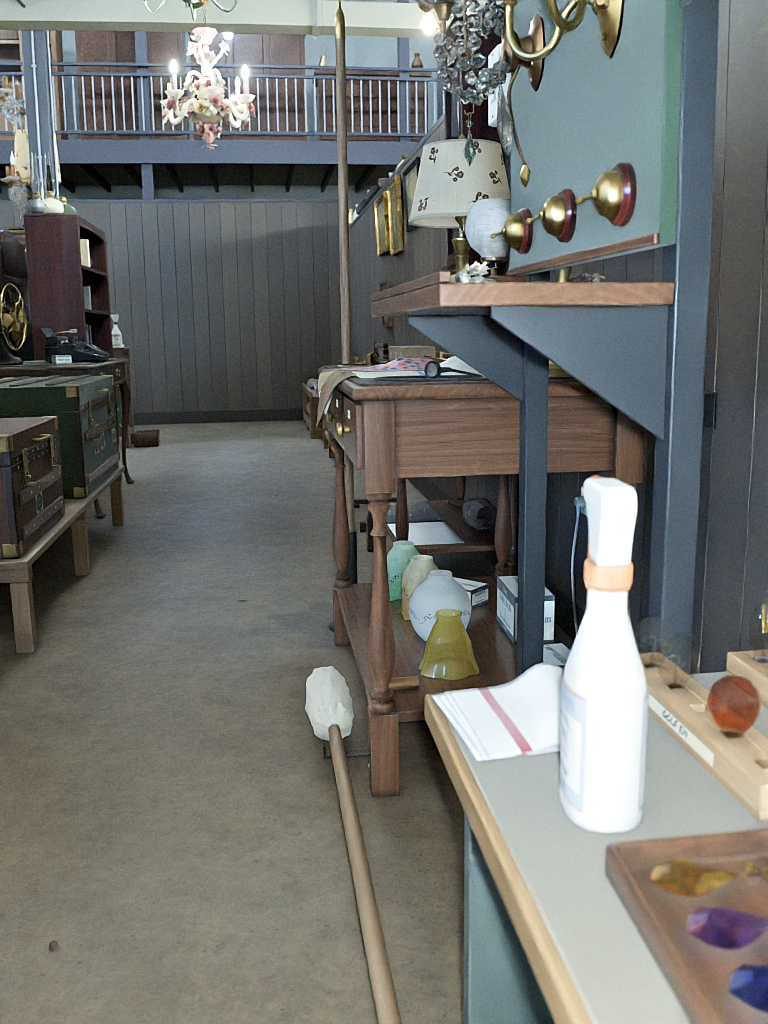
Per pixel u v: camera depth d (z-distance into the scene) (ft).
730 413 5.470
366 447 5.342
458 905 4.655
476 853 3.112
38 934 4.444
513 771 2.533
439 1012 3.906
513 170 4.897
